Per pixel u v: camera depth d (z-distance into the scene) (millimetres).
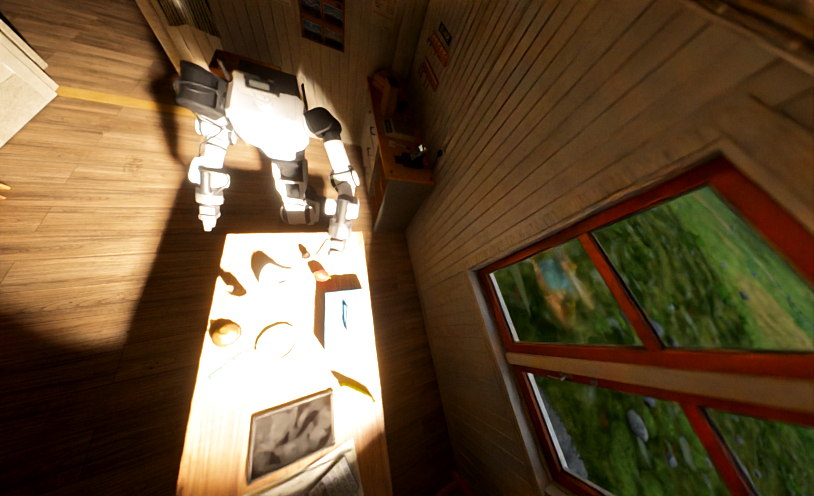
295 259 902
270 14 1392
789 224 365
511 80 857
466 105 1151
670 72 450
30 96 1319
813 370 350
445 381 1542
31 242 1087
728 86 382
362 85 1967
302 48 1606
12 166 1189
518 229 862
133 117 1629
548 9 695
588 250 682
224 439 584
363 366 819
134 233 1300
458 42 1201
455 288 1362
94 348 1020
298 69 1727
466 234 1209
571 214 658
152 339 1123
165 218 1409
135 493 881
